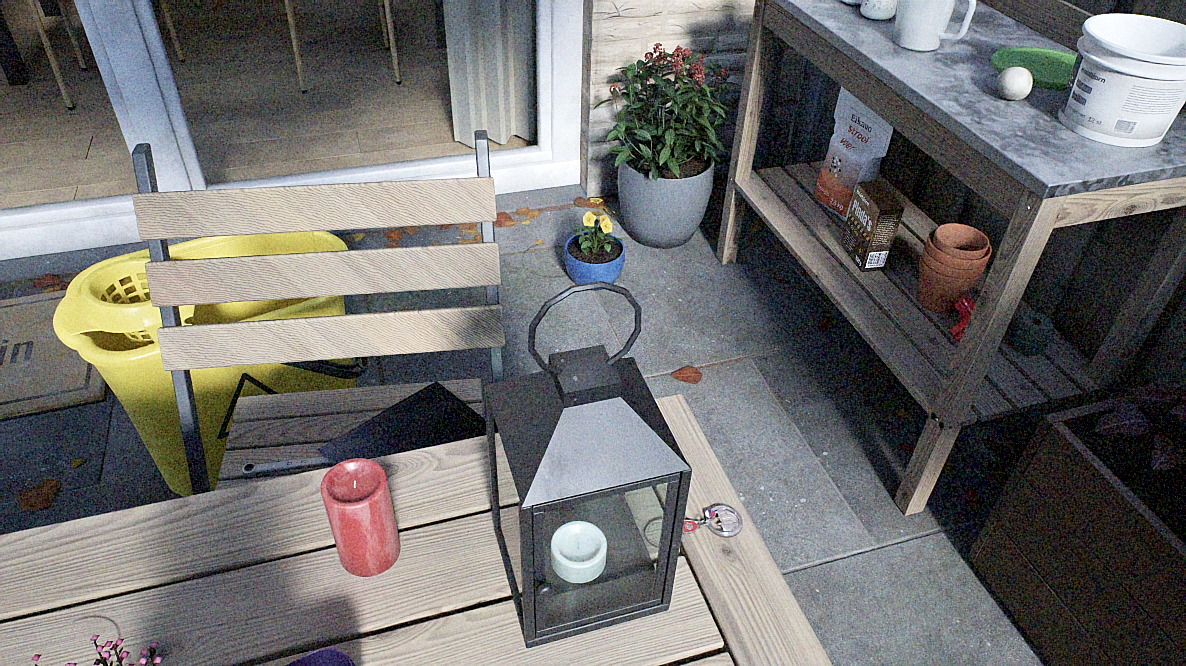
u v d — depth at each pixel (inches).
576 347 83.42
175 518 31.14
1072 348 68.63
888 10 66.71
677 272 93.79
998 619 61.56
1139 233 63.41
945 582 63.85
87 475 69.18
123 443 71.99
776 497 69.70
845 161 79.86
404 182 42.87
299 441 48.60
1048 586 56.95
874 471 72.21
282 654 27.45
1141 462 53.81
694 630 28.28
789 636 28.21
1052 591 56.66
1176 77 48.17
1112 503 50.51
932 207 85.65
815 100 101.37
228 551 30.11
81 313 58.71
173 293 42.61
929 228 82.04
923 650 59.49
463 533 31.03
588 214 85.58
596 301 89.27
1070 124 53.14
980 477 72.08
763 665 27.39
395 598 28.88
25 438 72.05
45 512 66.23
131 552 29.95
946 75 59.41
